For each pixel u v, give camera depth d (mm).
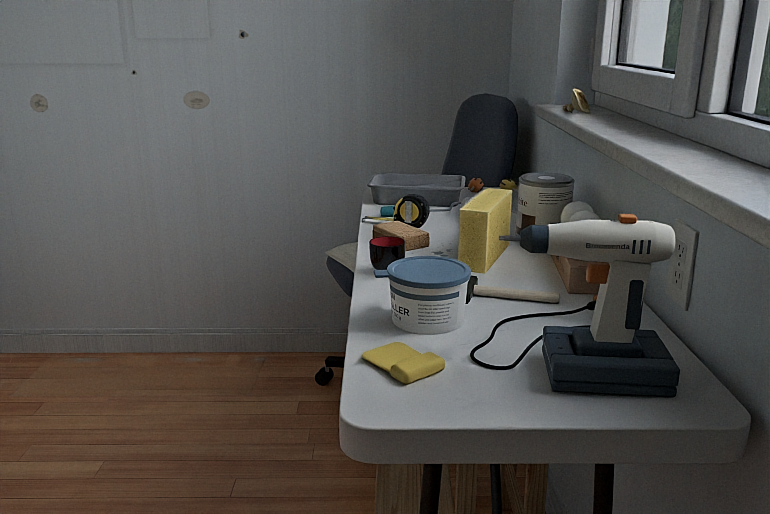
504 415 772
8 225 2507
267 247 2533
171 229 2512
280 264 2554
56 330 2625
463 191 1815
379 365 871
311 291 2587
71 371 2507
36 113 2384
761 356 793
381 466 1582
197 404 2285
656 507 1098
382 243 1237
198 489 1866
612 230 787
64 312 2612
